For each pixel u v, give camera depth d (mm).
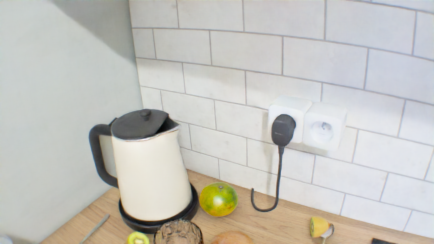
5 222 499
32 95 522
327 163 594
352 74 493
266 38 547
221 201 629
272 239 592
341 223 610
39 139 554
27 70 500
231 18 565
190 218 647
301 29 506
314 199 649
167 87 728
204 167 782
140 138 542
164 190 593
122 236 611
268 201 693
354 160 559
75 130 632
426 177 488
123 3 663
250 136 665
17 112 499
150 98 775
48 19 511
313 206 658
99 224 635
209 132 721
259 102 616
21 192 530
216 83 650
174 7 617
